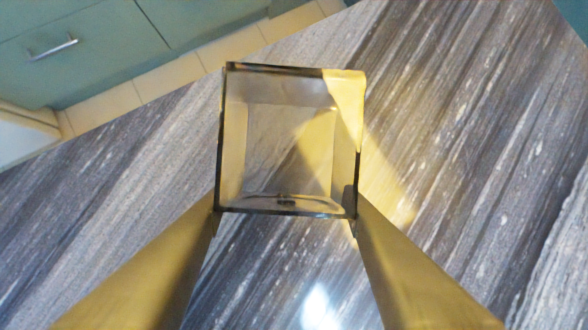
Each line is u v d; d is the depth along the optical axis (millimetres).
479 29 424
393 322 91
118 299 85
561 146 396
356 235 141
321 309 351
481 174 386
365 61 410
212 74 400
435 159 388
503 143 394
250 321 346
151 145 380
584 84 413
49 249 354
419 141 391
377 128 393
